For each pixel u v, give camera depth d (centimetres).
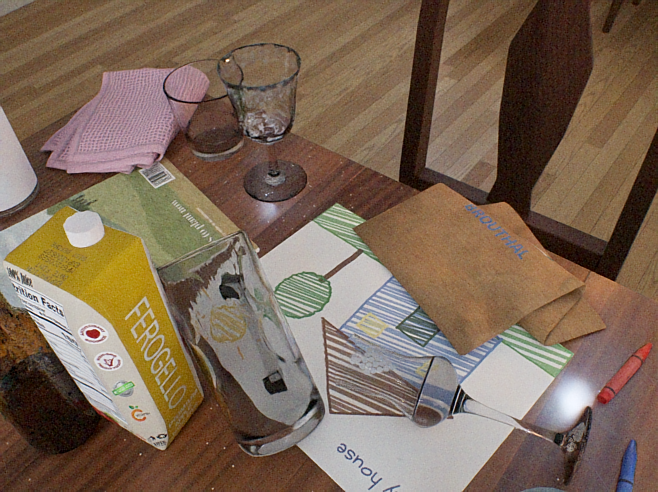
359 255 58.4
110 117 73.5
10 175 62.7
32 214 65.0
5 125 61.1
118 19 267.1
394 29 248.0
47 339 37.9
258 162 69.3
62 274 33.1
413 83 96.2
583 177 179.4
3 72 239.8
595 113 201.6
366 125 202.2
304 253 59.0
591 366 49.0
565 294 53.2
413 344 51.0
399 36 243.7
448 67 225.5
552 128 88.2
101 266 33.2
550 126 88.2
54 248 34.5
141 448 45.9
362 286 55.6
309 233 61.0
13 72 239.3
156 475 44.3
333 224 61.7
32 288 33.8
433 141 194.6
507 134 93.2
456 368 49.3
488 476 43.2
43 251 34.3
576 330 50.9
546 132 89.1
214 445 45.8
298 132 201.3
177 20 263.2
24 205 65.7
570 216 168.3
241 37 249.2
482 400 47.2
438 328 52.0
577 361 49.4
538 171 93.1
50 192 67.4
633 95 208.1
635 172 180.0
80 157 69.5
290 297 55.2
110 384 37.8
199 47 245.1
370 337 51.6
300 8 265.3
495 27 245.7
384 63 229.5
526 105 88.9
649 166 80.0
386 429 45.9
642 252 157.8
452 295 52.8
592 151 187.7
